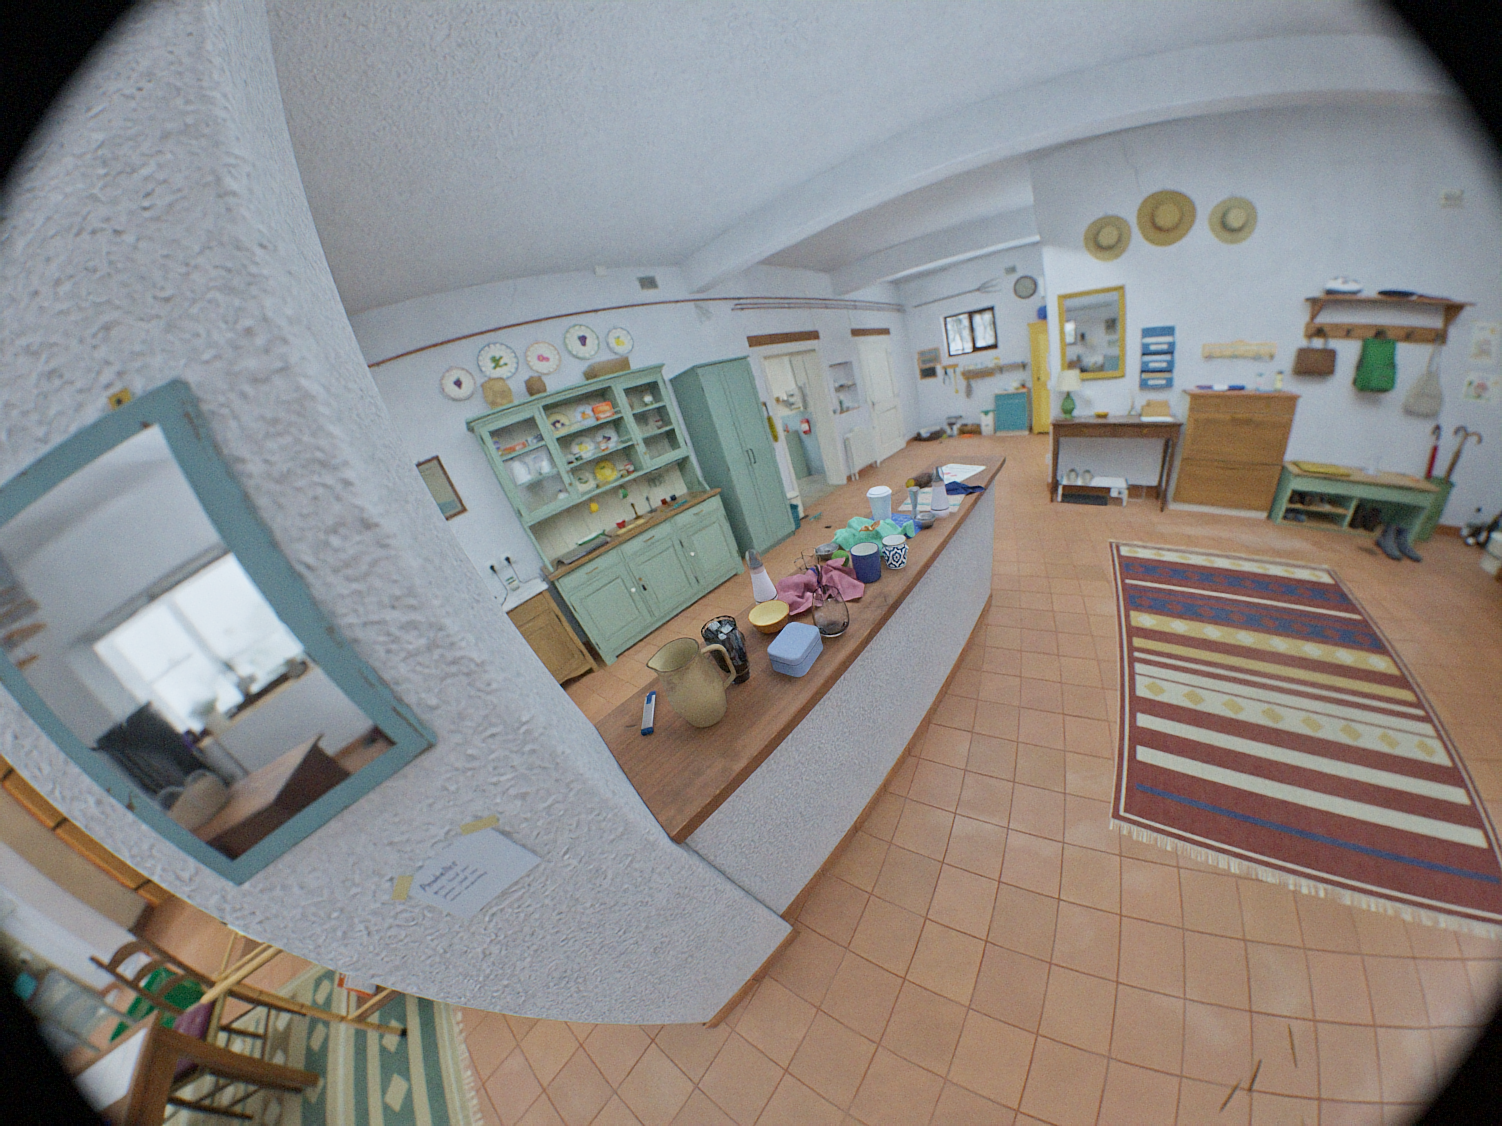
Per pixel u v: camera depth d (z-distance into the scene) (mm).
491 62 512
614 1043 666
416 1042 588
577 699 2376
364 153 574
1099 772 1009
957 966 699
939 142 1355
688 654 674
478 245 1436
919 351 6000
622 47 634
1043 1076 389
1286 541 1385
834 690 817
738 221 2254
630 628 2736
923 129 1344
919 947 779
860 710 945
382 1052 523
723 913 595
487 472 2188
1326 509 1213
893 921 869
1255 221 924
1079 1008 485
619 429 2714
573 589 2367
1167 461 2210
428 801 240
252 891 123
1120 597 1676
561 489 2570
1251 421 1472
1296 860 433
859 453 5142
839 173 1744
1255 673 950
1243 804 650
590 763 389
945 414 6371
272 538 148
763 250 2380
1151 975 461
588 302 2370
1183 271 1453
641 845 423
